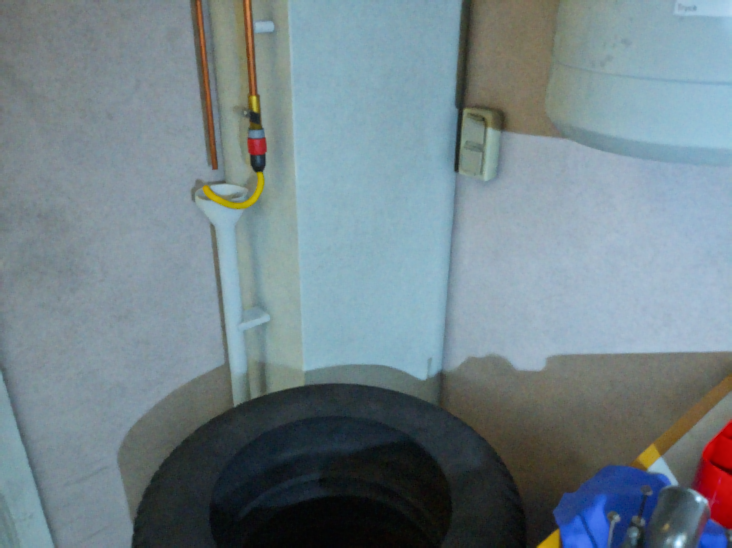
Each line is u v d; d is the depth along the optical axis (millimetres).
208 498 970
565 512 797
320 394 1180
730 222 1015
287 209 1200
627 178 1129
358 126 1201
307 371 1344
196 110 1269
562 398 1392
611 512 686
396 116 1257
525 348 1434
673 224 1088
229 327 1345
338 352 1388
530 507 1573
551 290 1331
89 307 1265
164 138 1246
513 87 1260
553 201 1263
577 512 776
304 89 1091
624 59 713
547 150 1240
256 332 1466
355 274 1337
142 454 1477
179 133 1263
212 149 1209
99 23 1096
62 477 1359
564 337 1340
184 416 1520
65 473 1360
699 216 1050
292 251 1231
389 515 1347
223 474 1180
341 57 1119
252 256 1370
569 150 1203
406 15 1184
